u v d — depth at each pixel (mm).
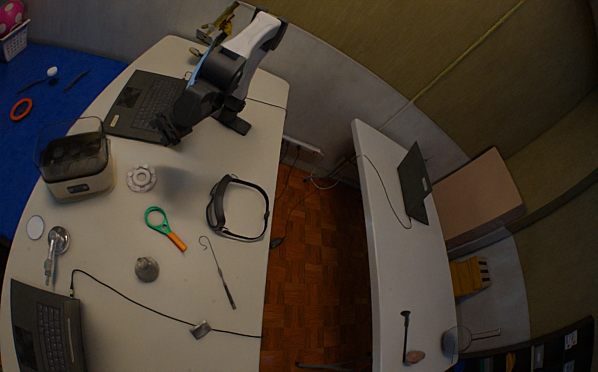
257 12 437
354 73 1167
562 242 1167
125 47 906
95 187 412
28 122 485
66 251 324
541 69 817
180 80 760
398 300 805
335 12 874
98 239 396
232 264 566
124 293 377
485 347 1526
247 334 484
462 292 1815
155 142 598
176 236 510
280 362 1053
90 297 319
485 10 673
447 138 1557
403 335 722
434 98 1263
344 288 1559
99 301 329
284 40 1008
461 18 768
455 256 2372
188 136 684
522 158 1534
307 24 937
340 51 1059
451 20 797
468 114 1331
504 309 1558
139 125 582
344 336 1343
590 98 690
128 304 370
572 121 959
